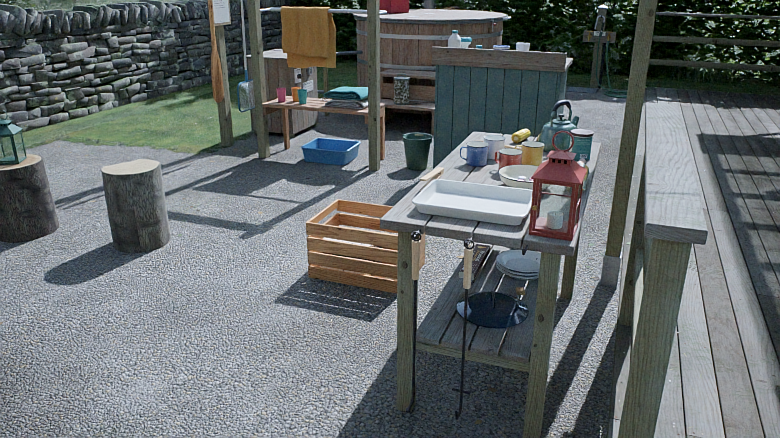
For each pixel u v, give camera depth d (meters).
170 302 2.945
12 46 5.870
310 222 3.077
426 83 6.404
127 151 5.365
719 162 5.133
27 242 3.578
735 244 3.592
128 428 2.134
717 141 5.767
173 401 2.270
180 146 5.507
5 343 2.610
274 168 4.920
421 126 6.244
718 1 8.758
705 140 5.797
